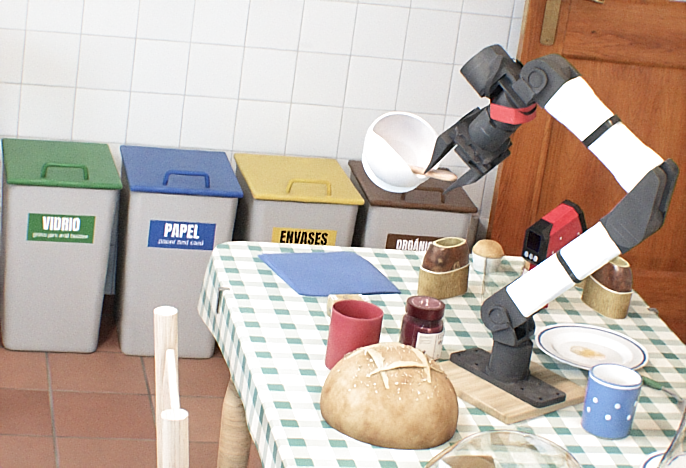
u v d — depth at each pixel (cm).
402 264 311.9
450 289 297.5
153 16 452.0
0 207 462.0
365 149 265.3
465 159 256.2
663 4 455.7
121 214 447.3
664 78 463.9
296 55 463.8
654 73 463.0
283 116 469.3
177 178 430.9
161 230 427.3
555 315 297.4
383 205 436.3
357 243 452.5
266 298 286.8
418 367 242.2
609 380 255.5
